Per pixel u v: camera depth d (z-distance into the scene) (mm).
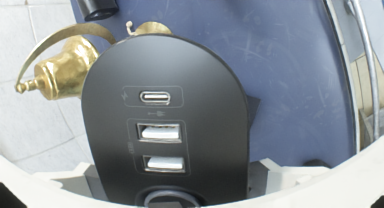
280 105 395
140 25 499
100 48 552
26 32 512
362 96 962
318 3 372
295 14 386
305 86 377
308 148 367
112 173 58
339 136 342
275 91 398
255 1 411
